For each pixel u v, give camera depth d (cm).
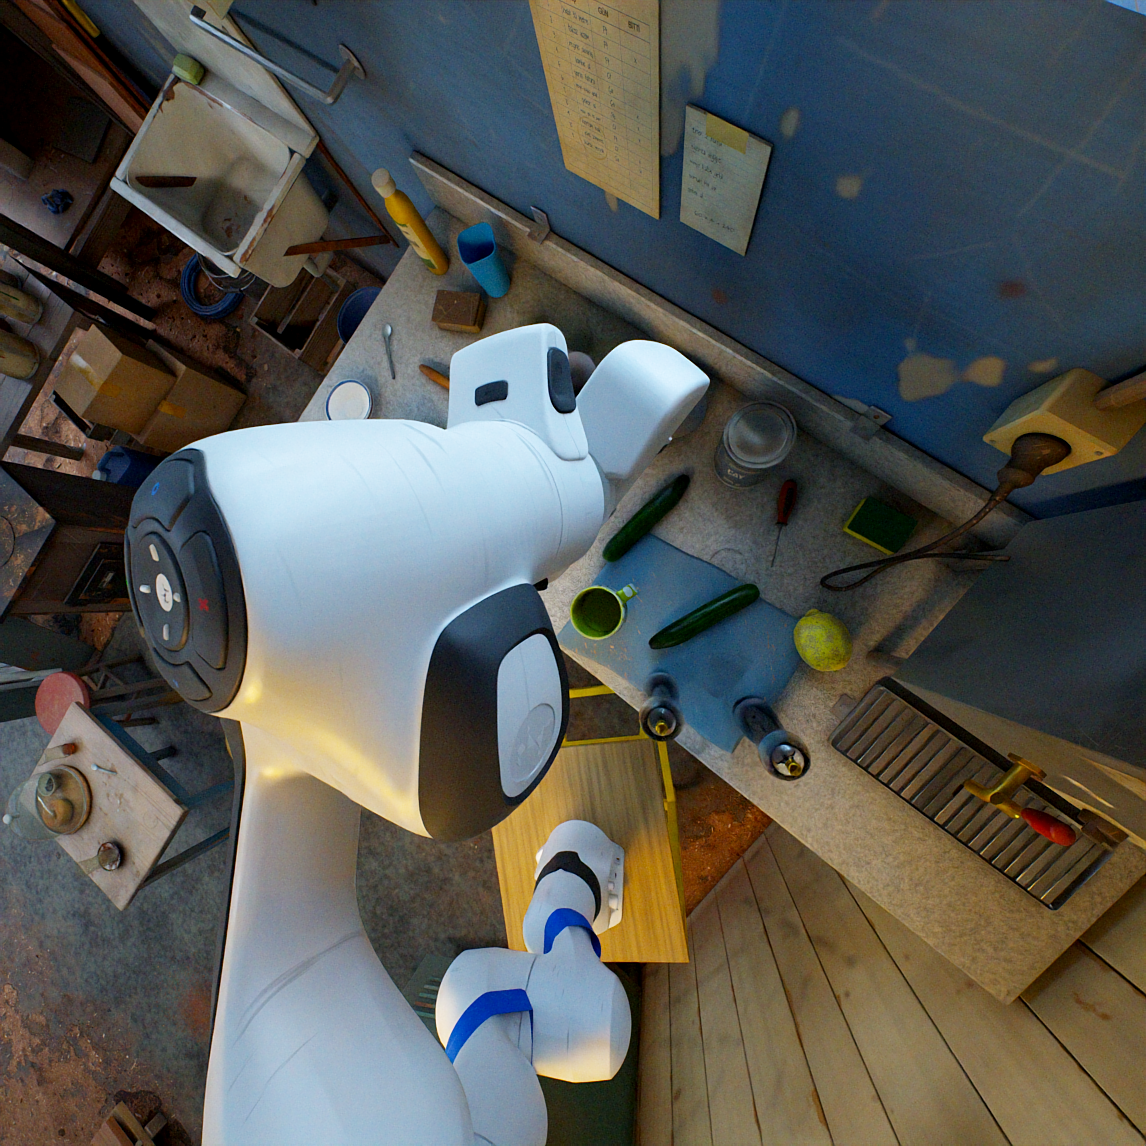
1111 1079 51.7
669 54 35.7
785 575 69.1
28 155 194.9
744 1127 85.3
